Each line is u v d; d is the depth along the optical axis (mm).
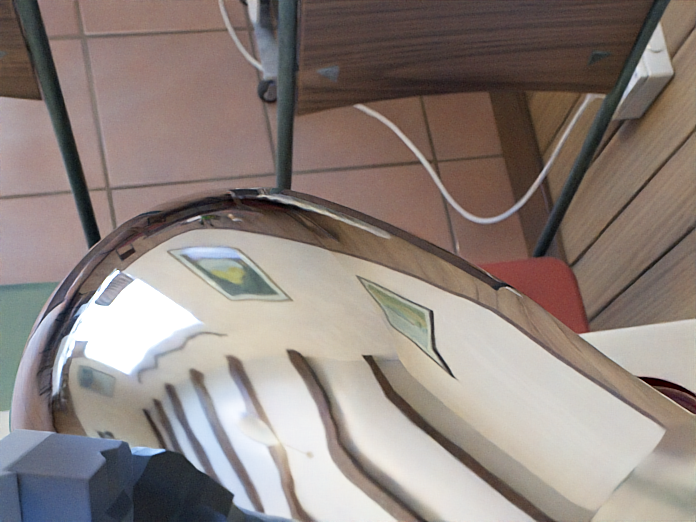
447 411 96
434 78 679
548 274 874
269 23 1288
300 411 97
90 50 1325
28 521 88
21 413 122
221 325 104
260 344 102
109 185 1291
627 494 91
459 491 92
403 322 102
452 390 97
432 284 109
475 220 1363
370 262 110
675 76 950
